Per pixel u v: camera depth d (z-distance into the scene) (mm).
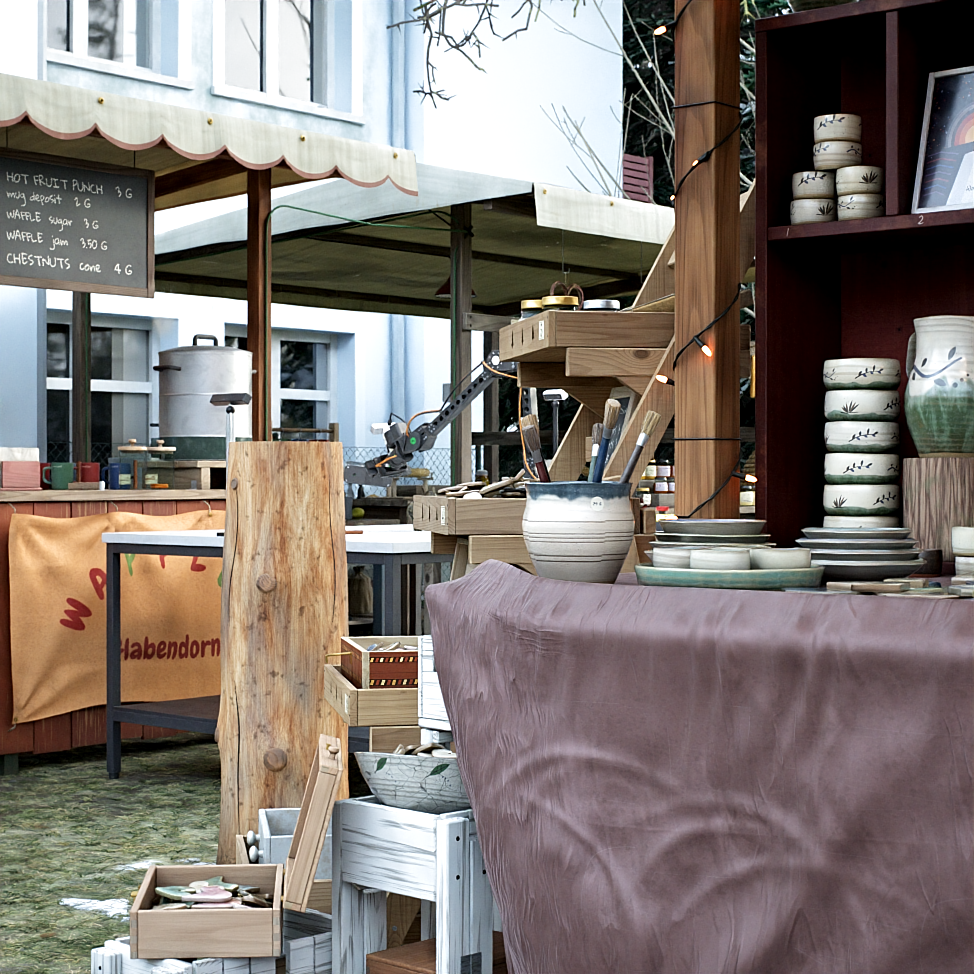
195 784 5944
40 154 5988
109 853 4856
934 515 2511
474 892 2260
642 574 2149
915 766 1846
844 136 2611
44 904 4276
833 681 1910
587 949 2062
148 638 6435
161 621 6475
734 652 1975
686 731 2020
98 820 5320
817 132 2629
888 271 2781
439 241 9593
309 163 6535
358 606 10411
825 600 1954
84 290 6122
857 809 1880
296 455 4542
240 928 2264
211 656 6660
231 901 2366
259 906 2396
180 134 6091
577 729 2108
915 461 2533
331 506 4602
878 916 1870
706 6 2590
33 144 7145
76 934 3997
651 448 2713
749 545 2257
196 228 8717
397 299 11091
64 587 6189
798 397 2728
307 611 4548
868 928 1875
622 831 2063
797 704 1937
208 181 7558
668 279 3120
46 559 6139
